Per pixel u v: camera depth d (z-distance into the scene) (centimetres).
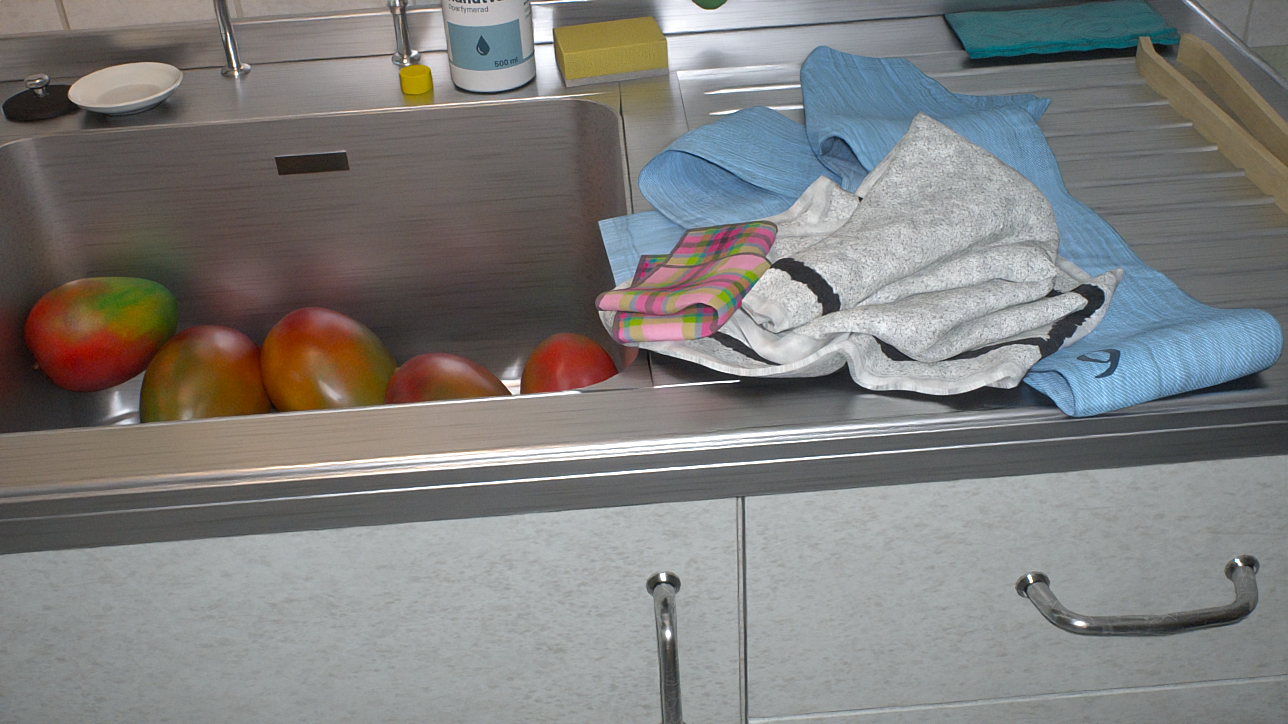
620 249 90.6
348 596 80.2
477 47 111.5
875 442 73.2
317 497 73.2
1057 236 86.2
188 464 74.0
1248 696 89.7
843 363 76.5
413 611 81.2
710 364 77.3
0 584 78.1
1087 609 84.3
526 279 120.8
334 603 80.4
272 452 74.5
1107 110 106.1
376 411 77.1
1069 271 84.7
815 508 78.5
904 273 80.7
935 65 115.2
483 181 115.8
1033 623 84.8
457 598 80.8
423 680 84.5
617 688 85.8
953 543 80.6
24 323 113.9
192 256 117.9
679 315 79.7
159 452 75.0
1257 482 79.3
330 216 116.7
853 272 78.8
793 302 77.0
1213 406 73.5
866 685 87.0
